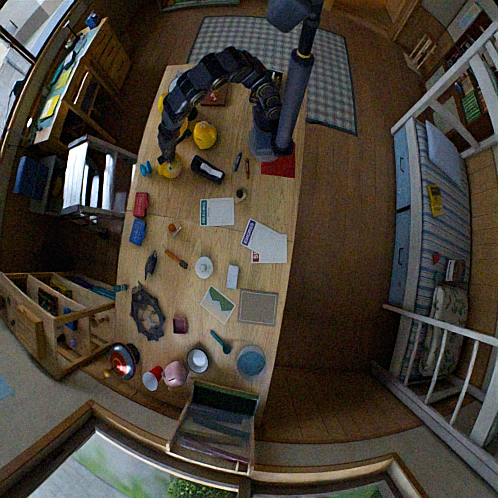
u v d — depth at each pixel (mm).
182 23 1727
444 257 1139
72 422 487
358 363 1565
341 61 1620
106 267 1690
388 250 1572
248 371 860
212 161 896
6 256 995
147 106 1708
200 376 879
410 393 936
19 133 886
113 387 825
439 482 281
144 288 899
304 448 733
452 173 1062
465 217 1127
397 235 1504
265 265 876
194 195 896
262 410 862
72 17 838
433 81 1257
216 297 880
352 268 1588
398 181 1509
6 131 733
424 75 1562
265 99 539
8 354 509
